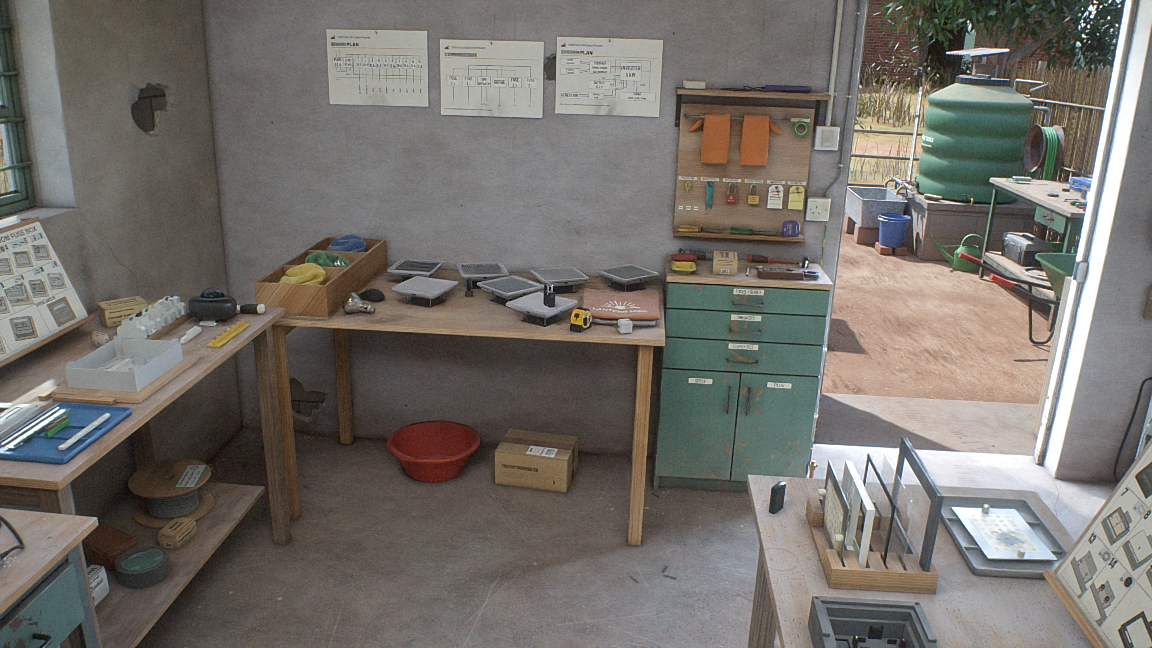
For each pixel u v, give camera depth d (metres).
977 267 7.048
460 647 2.581
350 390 3.783
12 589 1.403
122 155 2.887
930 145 7.404
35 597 1.472
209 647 2.535
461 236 3.564
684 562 3.038
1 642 1.385
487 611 2.748
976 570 1.468
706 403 3.360
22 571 1.451
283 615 2.692
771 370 3.294
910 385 4.666
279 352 3.011
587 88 3.328
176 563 2.592
